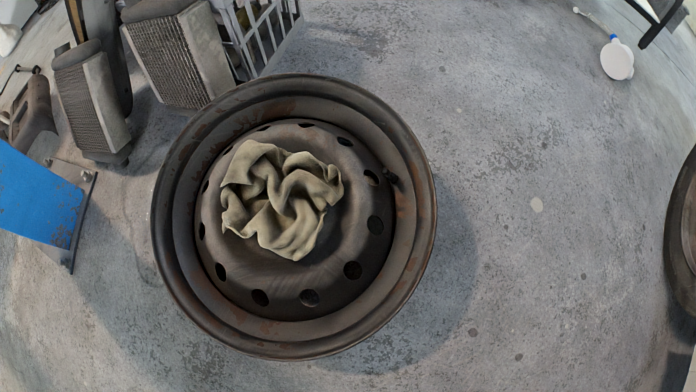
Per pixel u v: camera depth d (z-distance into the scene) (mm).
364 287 403
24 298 430
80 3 374
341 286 379
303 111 478
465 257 527
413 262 366
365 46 690
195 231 419
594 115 654
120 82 526
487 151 600
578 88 684
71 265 479
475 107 637
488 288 507
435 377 453
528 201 564
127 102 579
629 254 518
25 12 993
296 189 385
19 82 757
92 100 414
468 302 499
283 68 664
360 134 466
